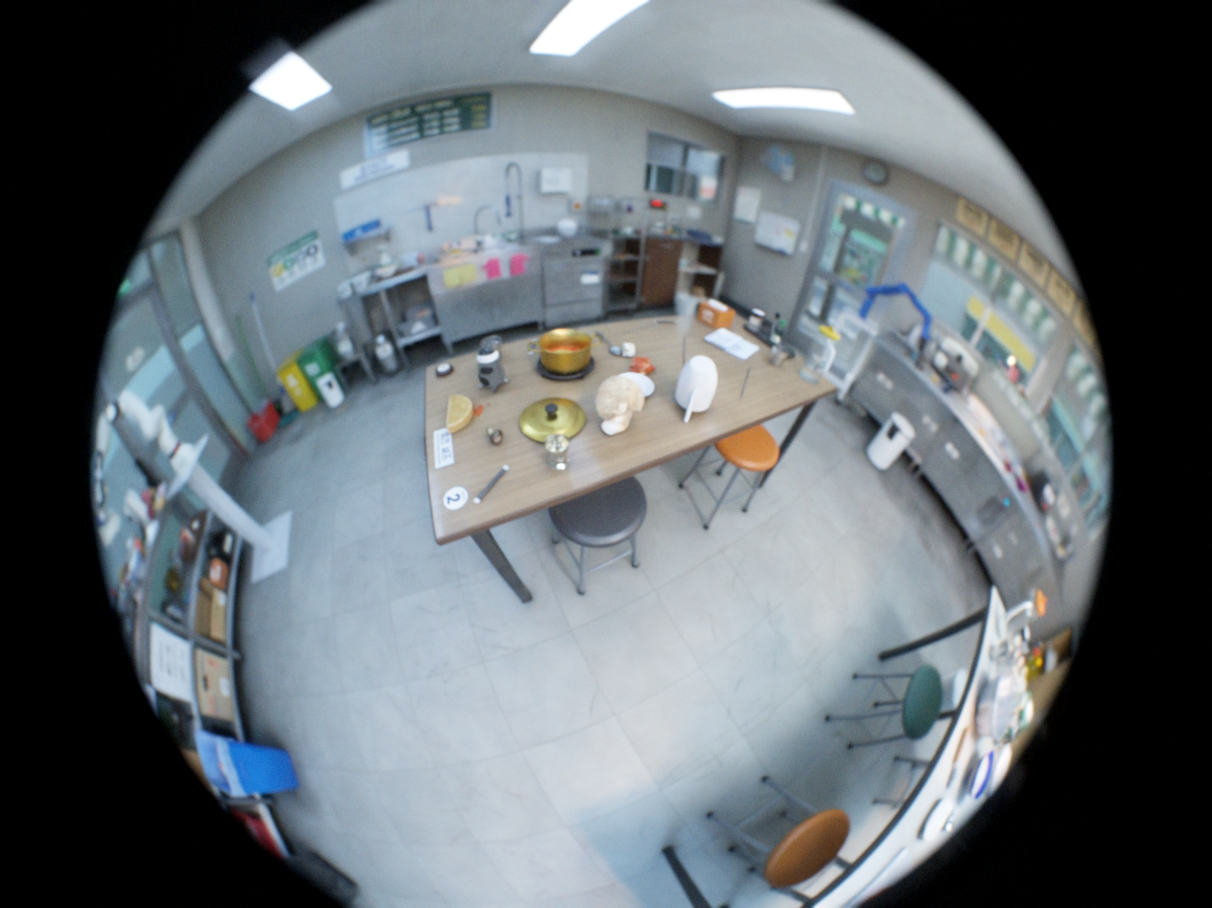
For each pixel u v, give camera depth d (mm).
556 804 569
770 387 932
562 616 1112
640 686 927
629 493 963
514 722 799
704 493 1550
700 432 750
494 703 842
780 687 870
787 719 762
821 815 218
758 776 602
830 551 1299
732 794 563
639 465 669
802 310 2762
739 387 909
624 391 640
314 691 635
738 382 930
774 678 902
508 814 509
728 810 509
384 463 1583
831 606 1091
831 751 589
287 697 534
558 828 487
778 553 1310
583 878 292
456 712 788
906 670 736
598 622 1102
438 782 550
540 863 340
